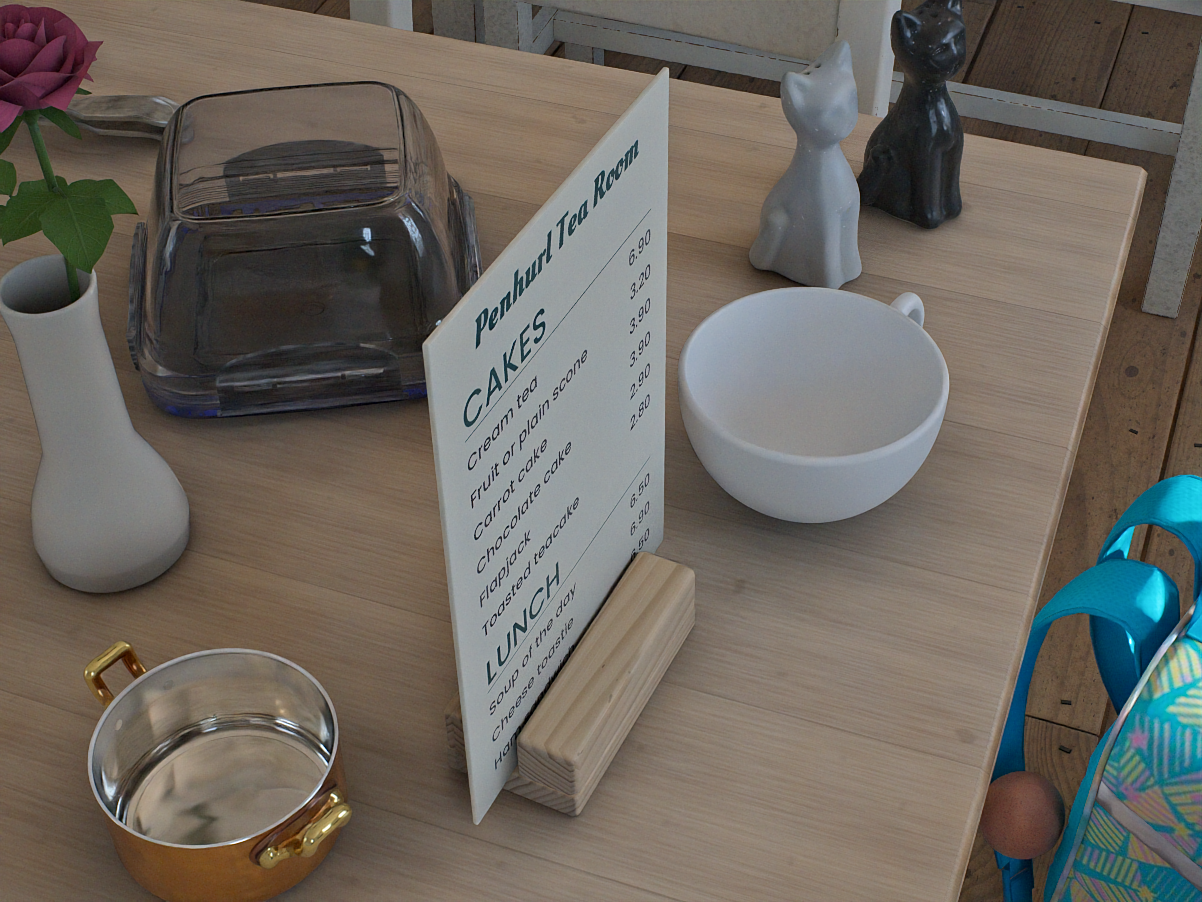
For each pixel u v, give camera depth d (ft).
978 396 2.576
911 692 2.192
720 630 2.268
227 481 2.475
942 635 2.256
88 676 2.038
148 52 3.287
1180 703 3.659
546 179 2.975
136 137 3.086
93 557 2.275
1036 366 2.620
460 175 2.988
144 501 2.279
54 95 1.843
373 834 2.056
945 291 2.748
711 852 2.032
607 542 2.127
